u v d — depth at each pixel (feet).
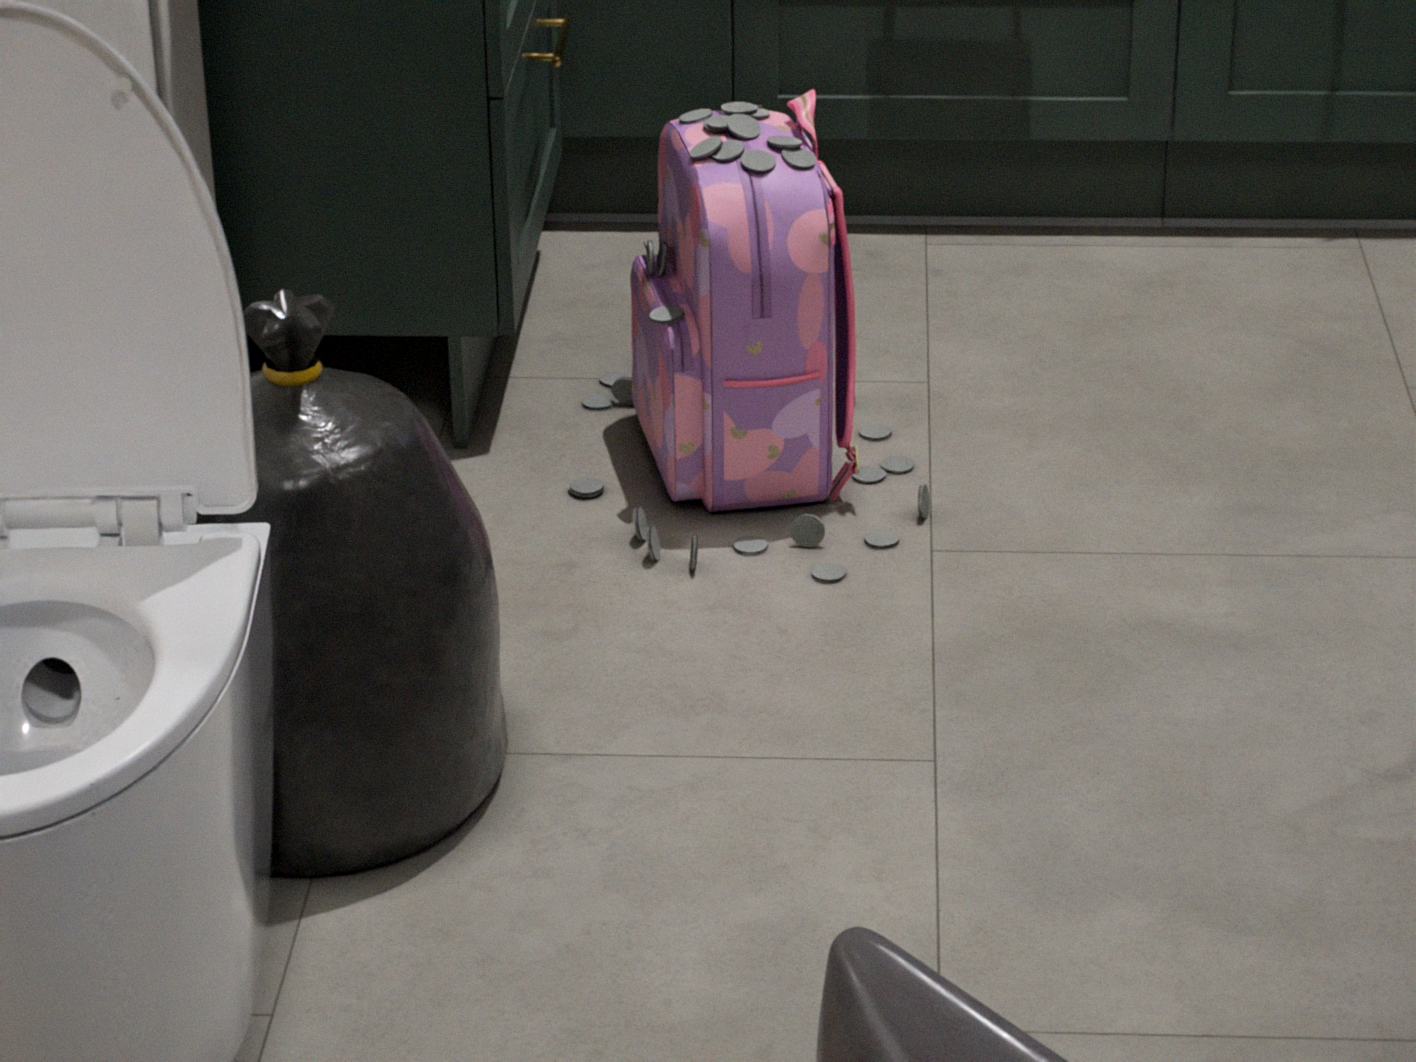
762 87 14.151
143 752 8.015
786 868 9.983
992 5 13.942
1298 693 10.887
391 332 12.418
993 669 11.057
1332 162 14.398
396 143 12.043
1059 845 10.078
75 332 8.810
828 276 11.655
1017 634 11.272
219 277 8.764
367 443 9.766
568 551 11.867
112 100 8.578
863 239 14.494
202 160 11.799
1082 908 9.768
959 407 12.919
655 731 10.722
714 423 11.844
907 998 5.436
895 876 9.936
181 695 8.243
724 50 14.079
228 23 11.853
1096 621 11.347
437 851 10.094
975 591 11.554
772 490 11.994
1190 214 14.554
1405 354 13.316
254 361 13.404
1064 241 14.443
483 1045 9.197
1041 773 10.456
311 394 9.814
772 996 9.388
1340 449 12.536
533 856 10.062
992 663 11.094
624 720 10.787
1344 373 13.158
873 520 12.055
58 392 8.871
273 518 9.597
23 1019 8.204
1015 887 9.874
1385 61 13.966
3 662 8.922
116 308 8.788
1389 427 12.705
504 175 12.086
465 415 12.581
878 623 11.355
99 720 8.889
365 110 11.987
